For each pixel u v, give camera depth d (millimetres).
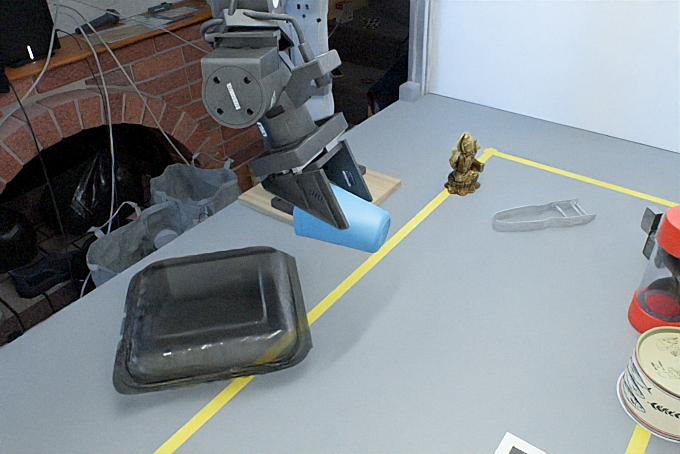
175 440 581
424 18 1208
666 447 551
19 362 677
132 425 598
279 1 547
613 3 998
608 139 1109
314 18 760
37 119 1579
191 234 890
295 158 547
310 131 582
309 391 628
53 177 2253
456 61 1255
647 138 1077
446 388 624
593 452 551
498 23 1151
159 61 1950
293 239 869
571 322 700
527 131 1150
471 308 728
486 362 653
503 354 662
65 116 1647
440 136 1145
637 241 832
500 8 1133
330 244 855
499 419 588
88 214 2073
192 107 2141
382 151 1099
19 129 1548
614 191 949
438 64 1288
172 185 2127
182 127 2014
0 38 1532
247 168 2519
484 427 581
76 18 1869
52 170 2239
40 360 679
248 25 506
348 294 760
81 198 2065
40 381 652
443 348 673
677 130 1036
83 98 1672
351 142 1137
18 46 1579
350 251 838
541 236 851
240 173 2483
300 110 573
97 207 2082
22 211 2202
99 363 672
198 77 2115
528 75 1167
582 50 1073
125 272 816
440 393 619
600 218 885
